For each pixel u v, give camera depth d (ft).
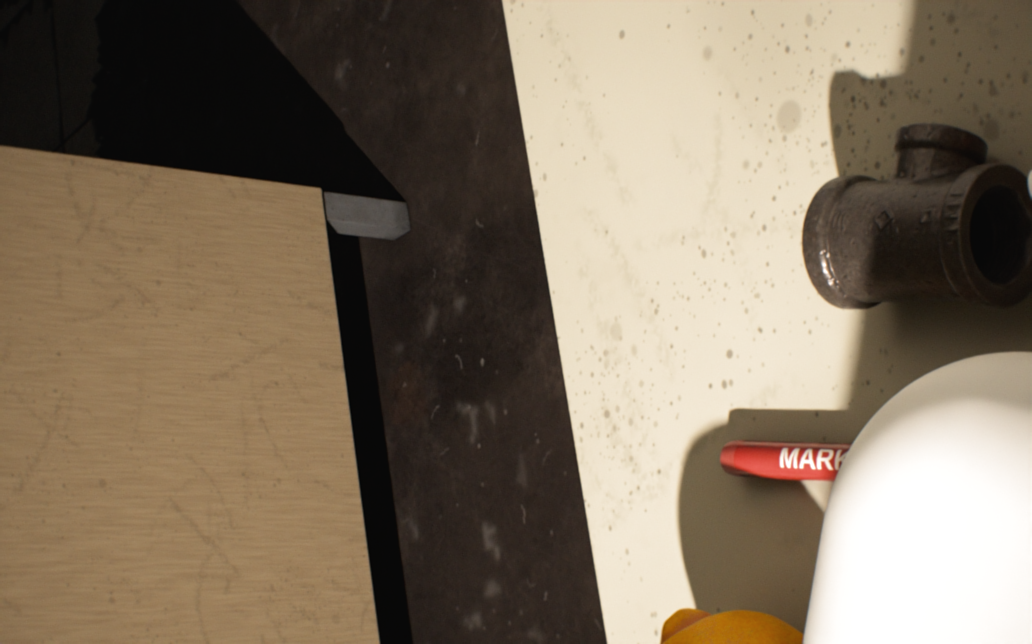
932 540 1.298
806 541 2.134
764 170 2.224
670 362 2.332
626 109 2.429
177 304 7.035
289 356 7.284
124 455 6.686
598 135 2.470
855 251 1.924
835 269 1.954
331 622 7.012
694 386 2.296
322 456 7.230
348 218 7.731
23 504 6.379
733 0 2.284
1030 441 1.250
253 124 9.060
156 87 9.938
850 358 2.099
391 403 7.968
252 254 7.329
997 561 1.254
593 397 2.445
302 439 7.197
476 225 7.567
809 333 2.150
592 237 2.467
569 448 7.017
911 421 1.335
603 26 2.476
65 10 10.883
